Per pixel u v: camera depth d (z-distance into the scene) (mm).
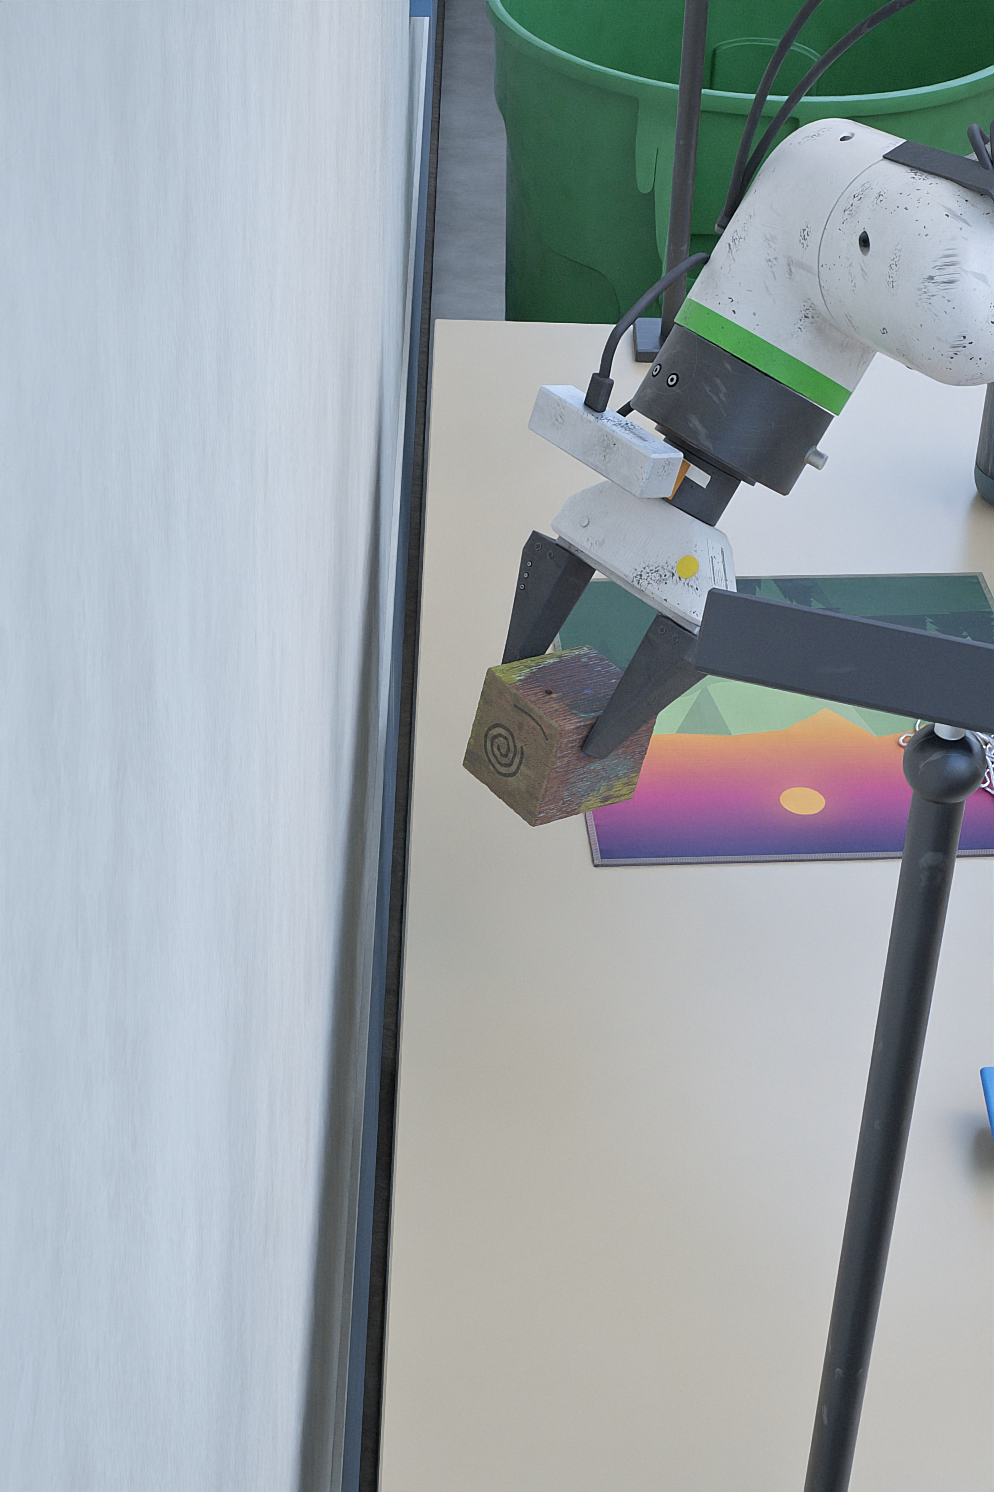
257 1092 917
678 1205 1363
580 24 3167
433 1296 1306
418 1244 1334
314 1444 1445
